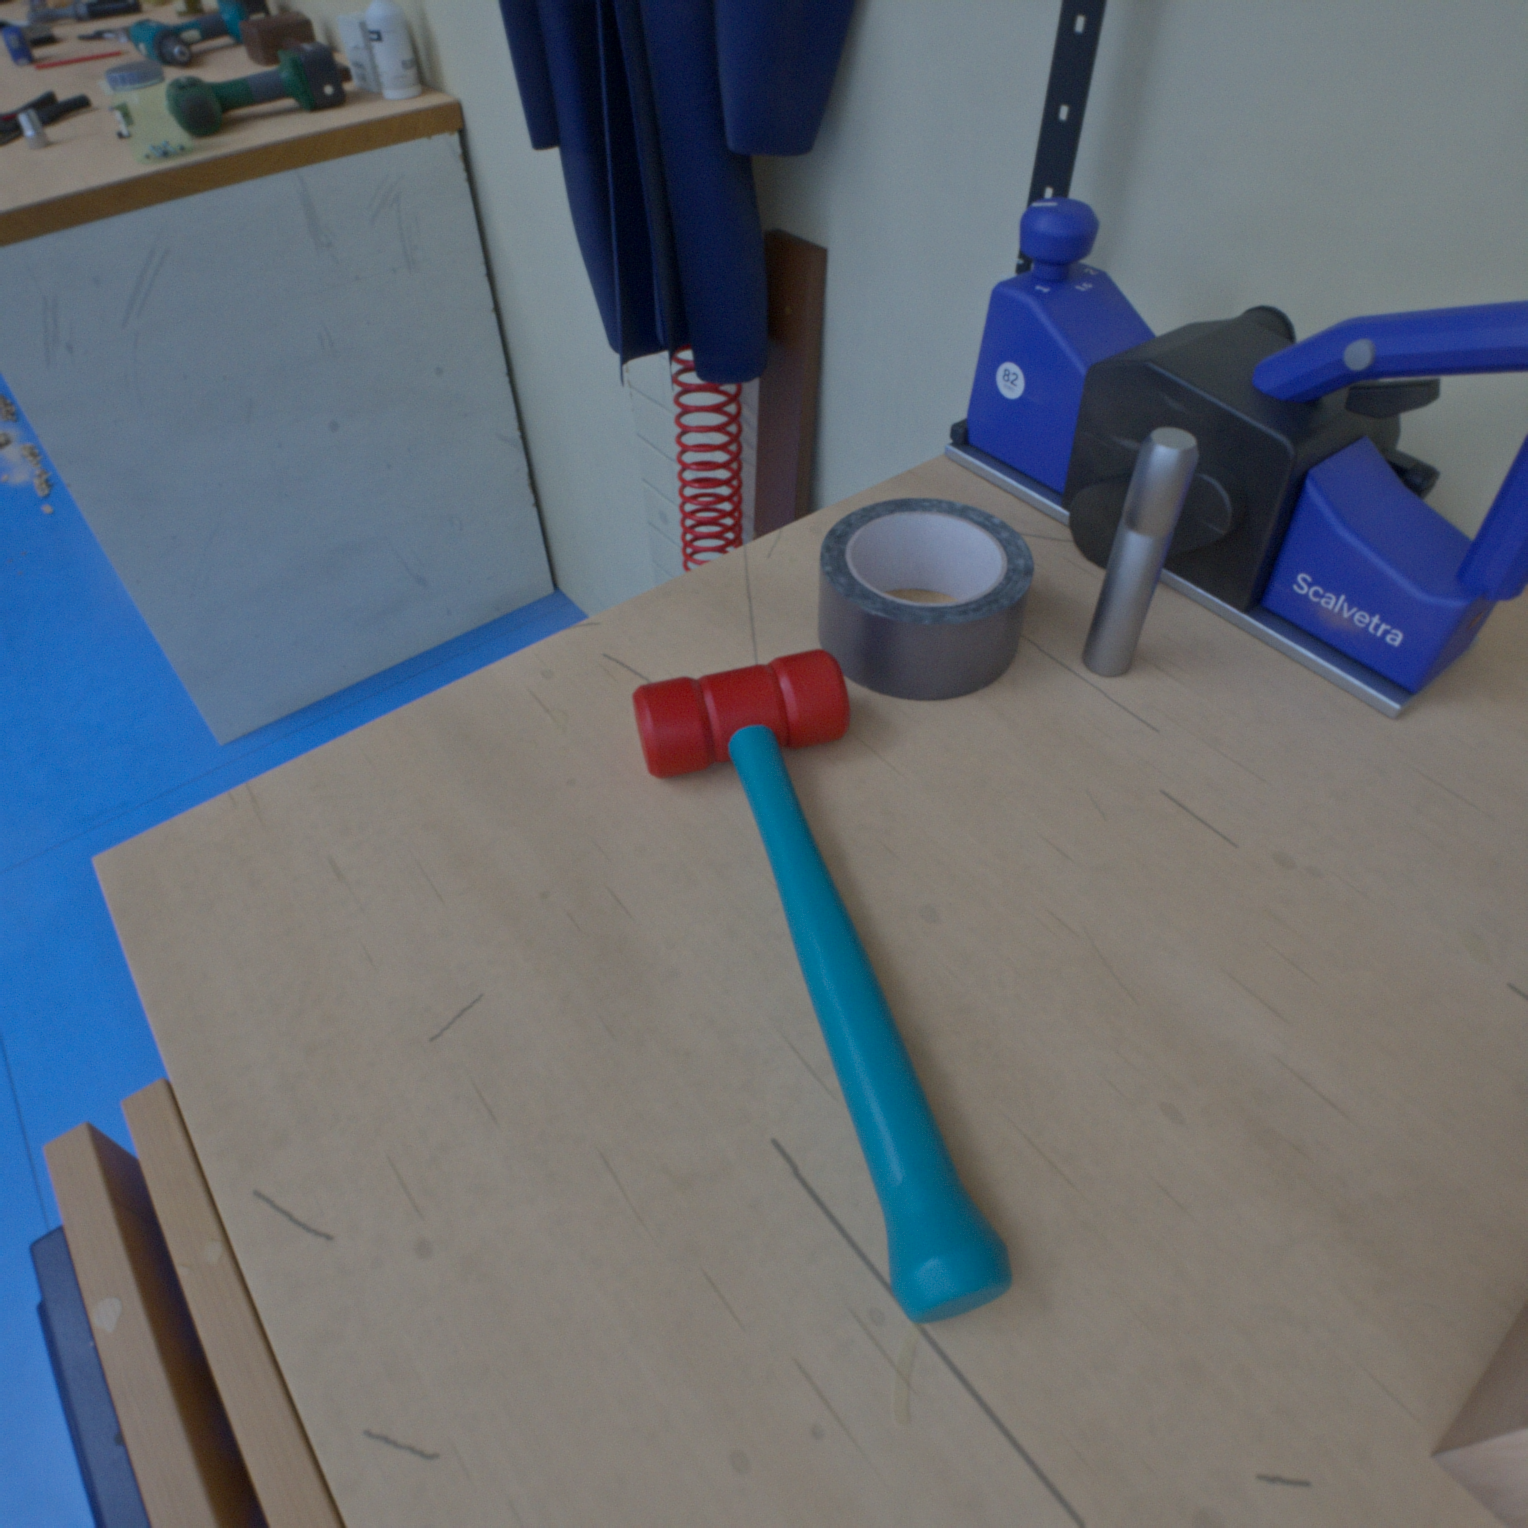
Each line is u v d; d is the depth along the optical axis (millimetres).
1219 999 377
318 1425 286
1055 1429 282
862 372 966
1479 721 476
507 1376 296
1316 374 455
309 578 1665
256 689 1725
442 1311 309
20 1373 1062
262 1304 310
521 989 388
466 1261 319
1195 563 528
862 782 458
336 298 1426
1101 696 493
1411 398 434
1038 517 602
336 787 464
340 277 1411
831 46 759
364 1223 328
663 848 435
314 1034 376
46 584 2102
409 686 1840
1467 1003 372
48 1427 1025
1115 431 530
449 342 1574
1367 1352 292
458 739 484
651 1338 303
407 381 1569
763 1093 357
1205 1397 286
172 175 1206
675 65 755
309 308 1410
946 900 412
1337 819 436
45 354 1235
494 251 1518
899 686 489
